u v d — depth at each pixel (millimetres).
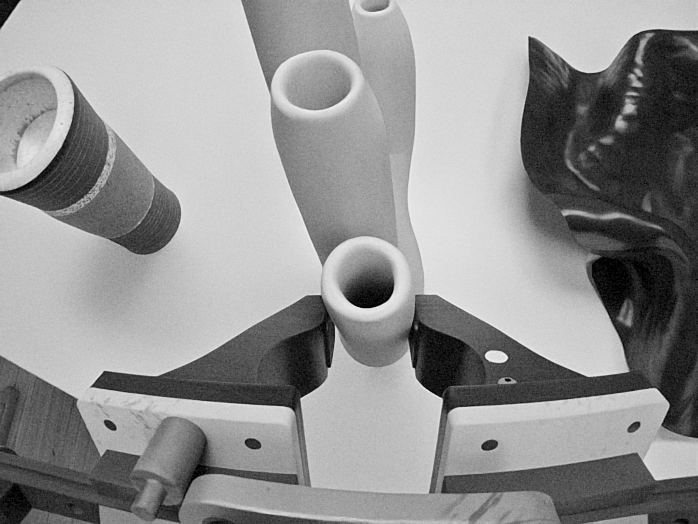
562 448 62
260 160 341
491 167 316
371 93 73
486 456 63
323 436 272
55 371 307
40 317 324
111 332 311
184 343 302
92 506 63
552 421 59
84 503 63
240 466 67
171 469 54
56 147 170
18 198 180
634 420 59
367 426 271
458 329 109
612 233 214
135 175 253
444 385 112
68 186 192
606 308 271
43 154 168
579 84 328
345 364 285
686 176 280
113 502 63
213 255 320
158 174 350
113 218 250
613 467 60
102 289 324
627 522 54
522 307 282
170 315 310
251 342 106
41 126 233
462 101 337
